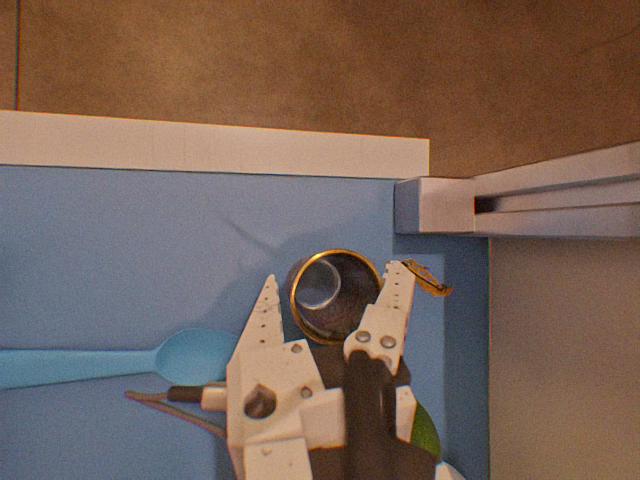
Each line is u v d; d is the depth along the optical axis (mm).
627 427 189
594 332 205
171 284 227
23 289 207
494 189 223
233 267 236
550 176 185
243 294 238
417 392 271
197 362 228
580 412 214
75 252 214
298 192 246
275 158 245
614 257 195
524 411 253
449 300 276
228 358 230
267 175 242
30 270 208
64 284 212
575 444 217
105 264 218
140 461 224
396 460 108
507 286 268
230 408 132
